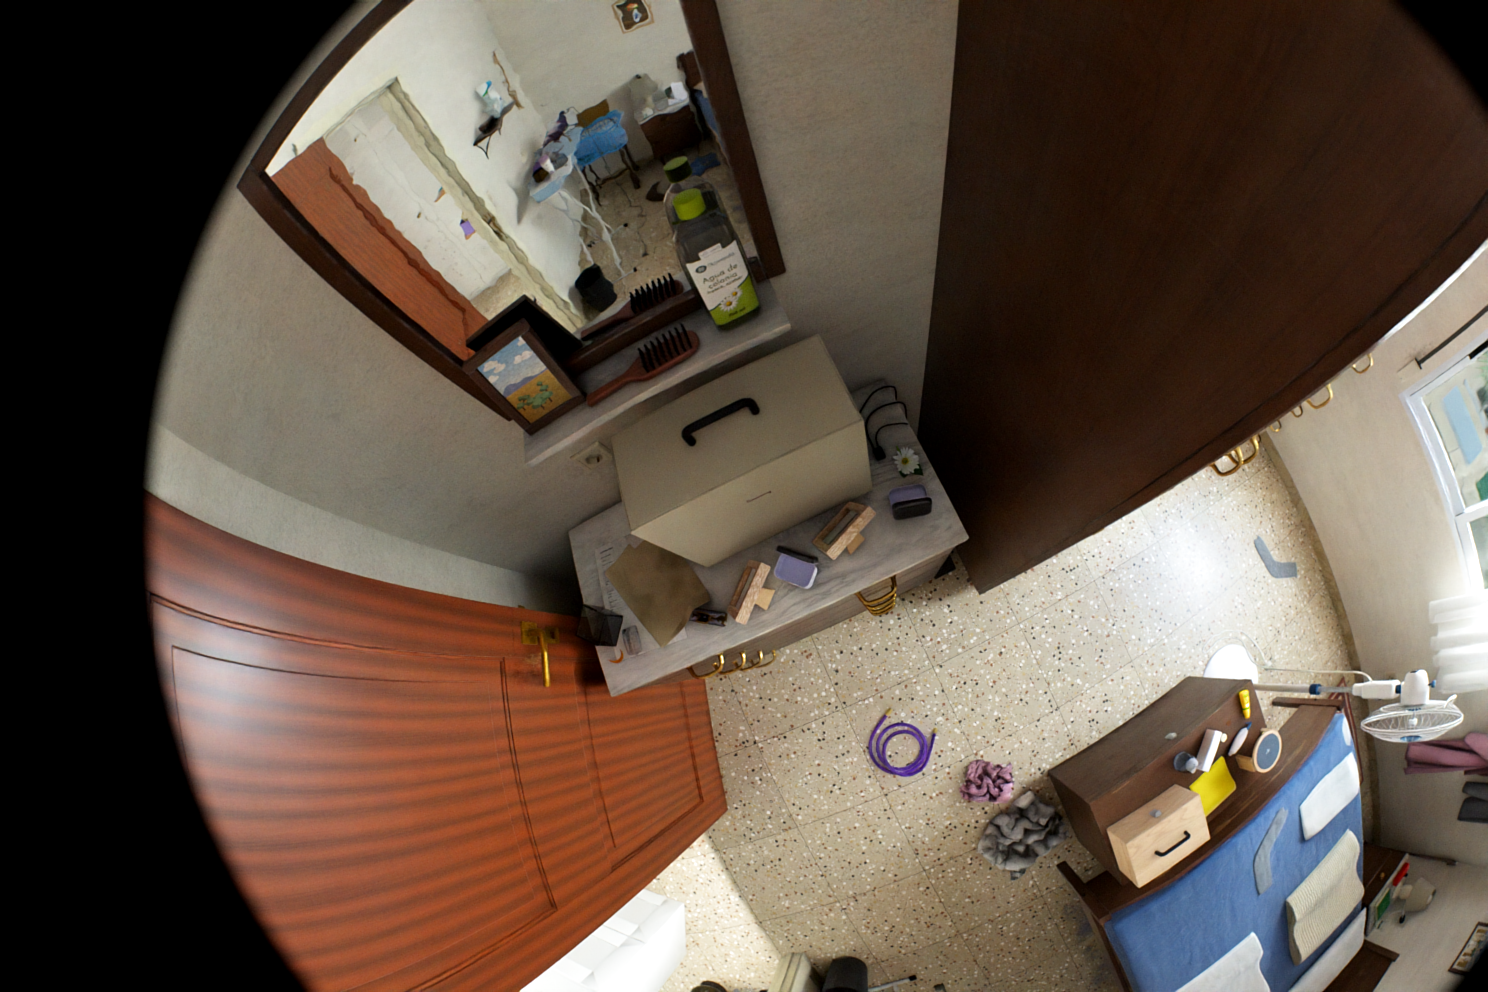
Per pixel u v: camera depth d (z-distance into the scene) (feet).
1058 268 1.578
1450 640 2.444
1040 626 5.734
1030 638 5.698
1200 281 0.978
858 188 1.852
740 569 3.234
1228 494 6.126
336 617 0.991
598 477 3.033
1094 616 5.735
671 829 3.677
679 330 2.064
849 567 3.217
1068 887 4.706
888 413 3.525
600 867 2.437
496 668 2.182
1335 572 5.384
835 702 5.562
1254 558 5.829
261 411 0.577
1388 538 4.031
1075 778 4.568
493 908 1.292
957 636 5.741
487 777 1.772
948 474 4.611
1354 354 0.601
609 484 3.192
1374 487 4.140
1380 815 3.918
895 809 5.164
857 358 3.277
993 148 1.471
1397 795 3.546
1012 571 3.947
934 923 4.660
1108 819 3.759
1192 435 1.313
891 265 2.485
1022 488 2.981
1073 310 1.634
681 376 2.012
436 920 0.848
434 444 1.764
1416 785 3.068
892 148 1.679
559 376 1.770
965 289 2.426
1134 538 5.997
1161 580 5.820
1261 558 5.805
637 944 3.445
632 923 3.842
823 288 2.445
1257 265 0.762
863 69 1.222
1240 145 0.584
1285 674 5.287
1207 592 5.735
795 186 1.705
